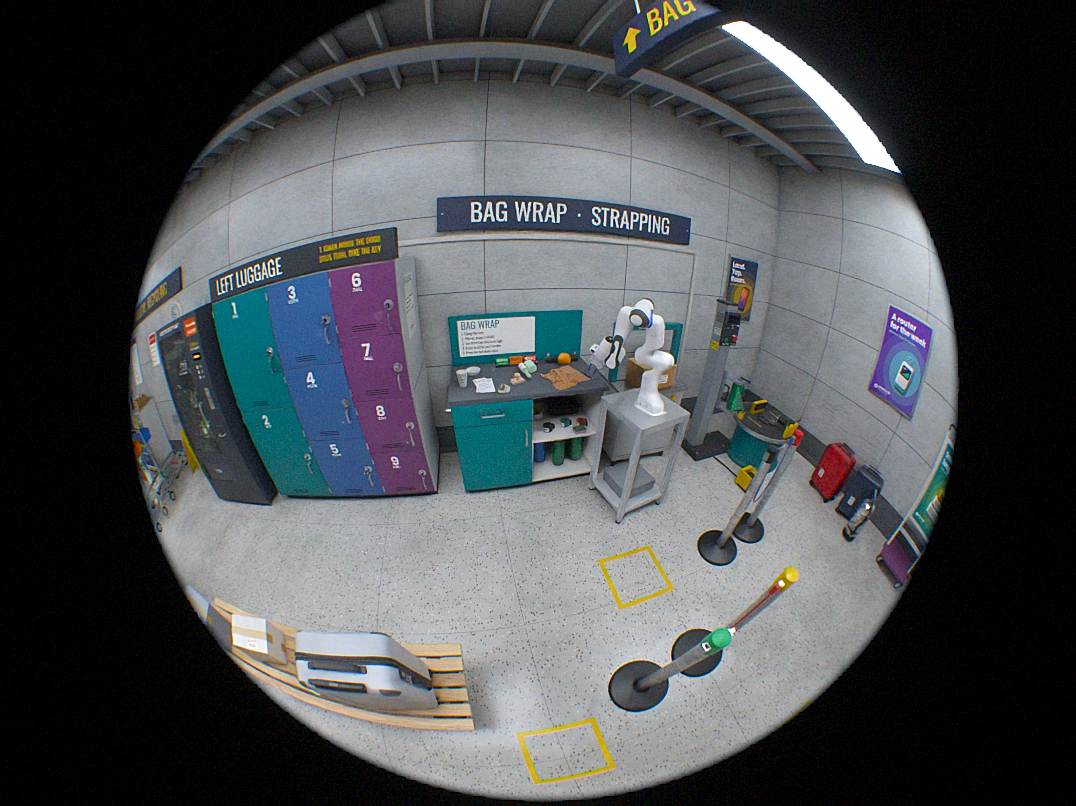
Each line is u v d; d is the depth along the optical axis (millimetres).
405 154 1624
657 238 2326
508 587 1608
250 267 1156
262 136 1033
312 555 1546
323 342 1514
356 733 477
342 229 1744
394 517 2033
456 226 1950
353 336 1556
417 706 525
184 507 1273
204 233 1177
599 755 591
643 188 2135
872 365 1666
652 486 2205
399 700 446
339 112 1257
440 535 1939
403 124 1497
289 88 614
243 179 1164
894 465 1335
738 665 936
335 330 1508
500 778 431
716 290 2737
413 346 1922
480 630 1323
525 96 1595
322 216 1642
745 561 1626
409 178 1723
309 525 1780
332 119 1268
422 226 1917
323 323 1421
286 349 1450
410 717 550
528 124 1723
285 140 1182
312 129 1243
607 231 2216
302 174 1414
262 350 1392
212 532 1276
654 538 1938
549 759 585
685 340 2887
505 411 2026
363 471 1964
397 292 1542
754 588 1406
